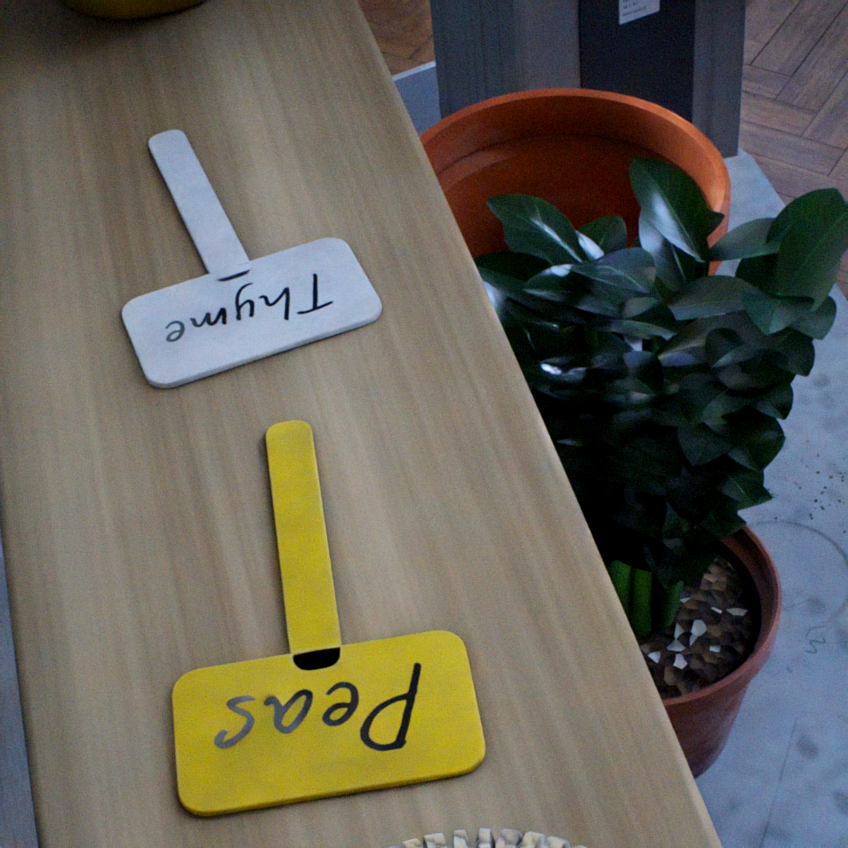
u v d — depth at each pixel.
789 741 0.708
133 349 0.421
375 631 0.357
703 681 0.643
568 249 0.512
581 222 0.835
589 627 0.353
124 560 0.376
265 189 0.457
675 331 0.484
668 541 0.603
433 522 0.375
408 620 0.358
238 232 0.446
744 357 0.494
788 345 0.531
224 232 0.444
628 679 0.344
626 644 0.349
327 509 0.380
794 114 2.401
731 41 1.628
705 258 0.550
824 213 0.497
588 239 0.587
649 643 0.654
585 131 0.806
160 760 0.342
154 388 0.411
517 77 1.541
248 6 0.520
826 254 0.492
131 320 0.425
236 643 0.359
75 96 0.497
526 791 0.329
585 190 0.822
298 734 0.340
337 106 0.480
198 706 0.347
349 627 0.359
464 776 0.333
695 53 1.617
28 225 0.458
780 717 0.716
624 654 0.348
